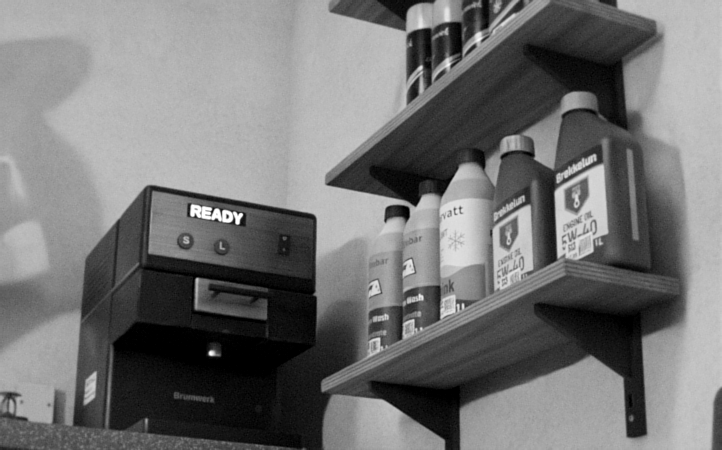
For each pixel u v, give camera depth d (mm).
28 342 2217
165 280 1896
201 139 2492
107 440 1683
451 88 1601
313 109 2481
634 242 1328
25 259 2257
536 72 1555
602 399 1478
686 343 1352
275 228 2007
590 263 1307
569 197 1397
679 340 1364
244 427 2059
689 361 1343
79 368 2170
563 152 1426
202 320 1906
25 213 2282
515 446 1636
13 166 2296
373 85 2229
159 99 2475
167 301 1888
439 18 1778
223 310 1917
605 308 1402
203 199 1964
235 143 2525
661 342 1392
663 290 1344
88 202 2345
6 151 2298
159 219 1919
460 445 1766
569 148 1415
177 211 1937
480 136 1741
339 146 2331
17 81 2347
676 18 1448
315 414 2250
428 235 1718
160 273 1896
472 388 1759
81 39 2433
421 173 1870
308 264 2015
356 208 2218
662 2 1477
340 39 2406
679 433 1340
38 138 2334
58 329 2249
